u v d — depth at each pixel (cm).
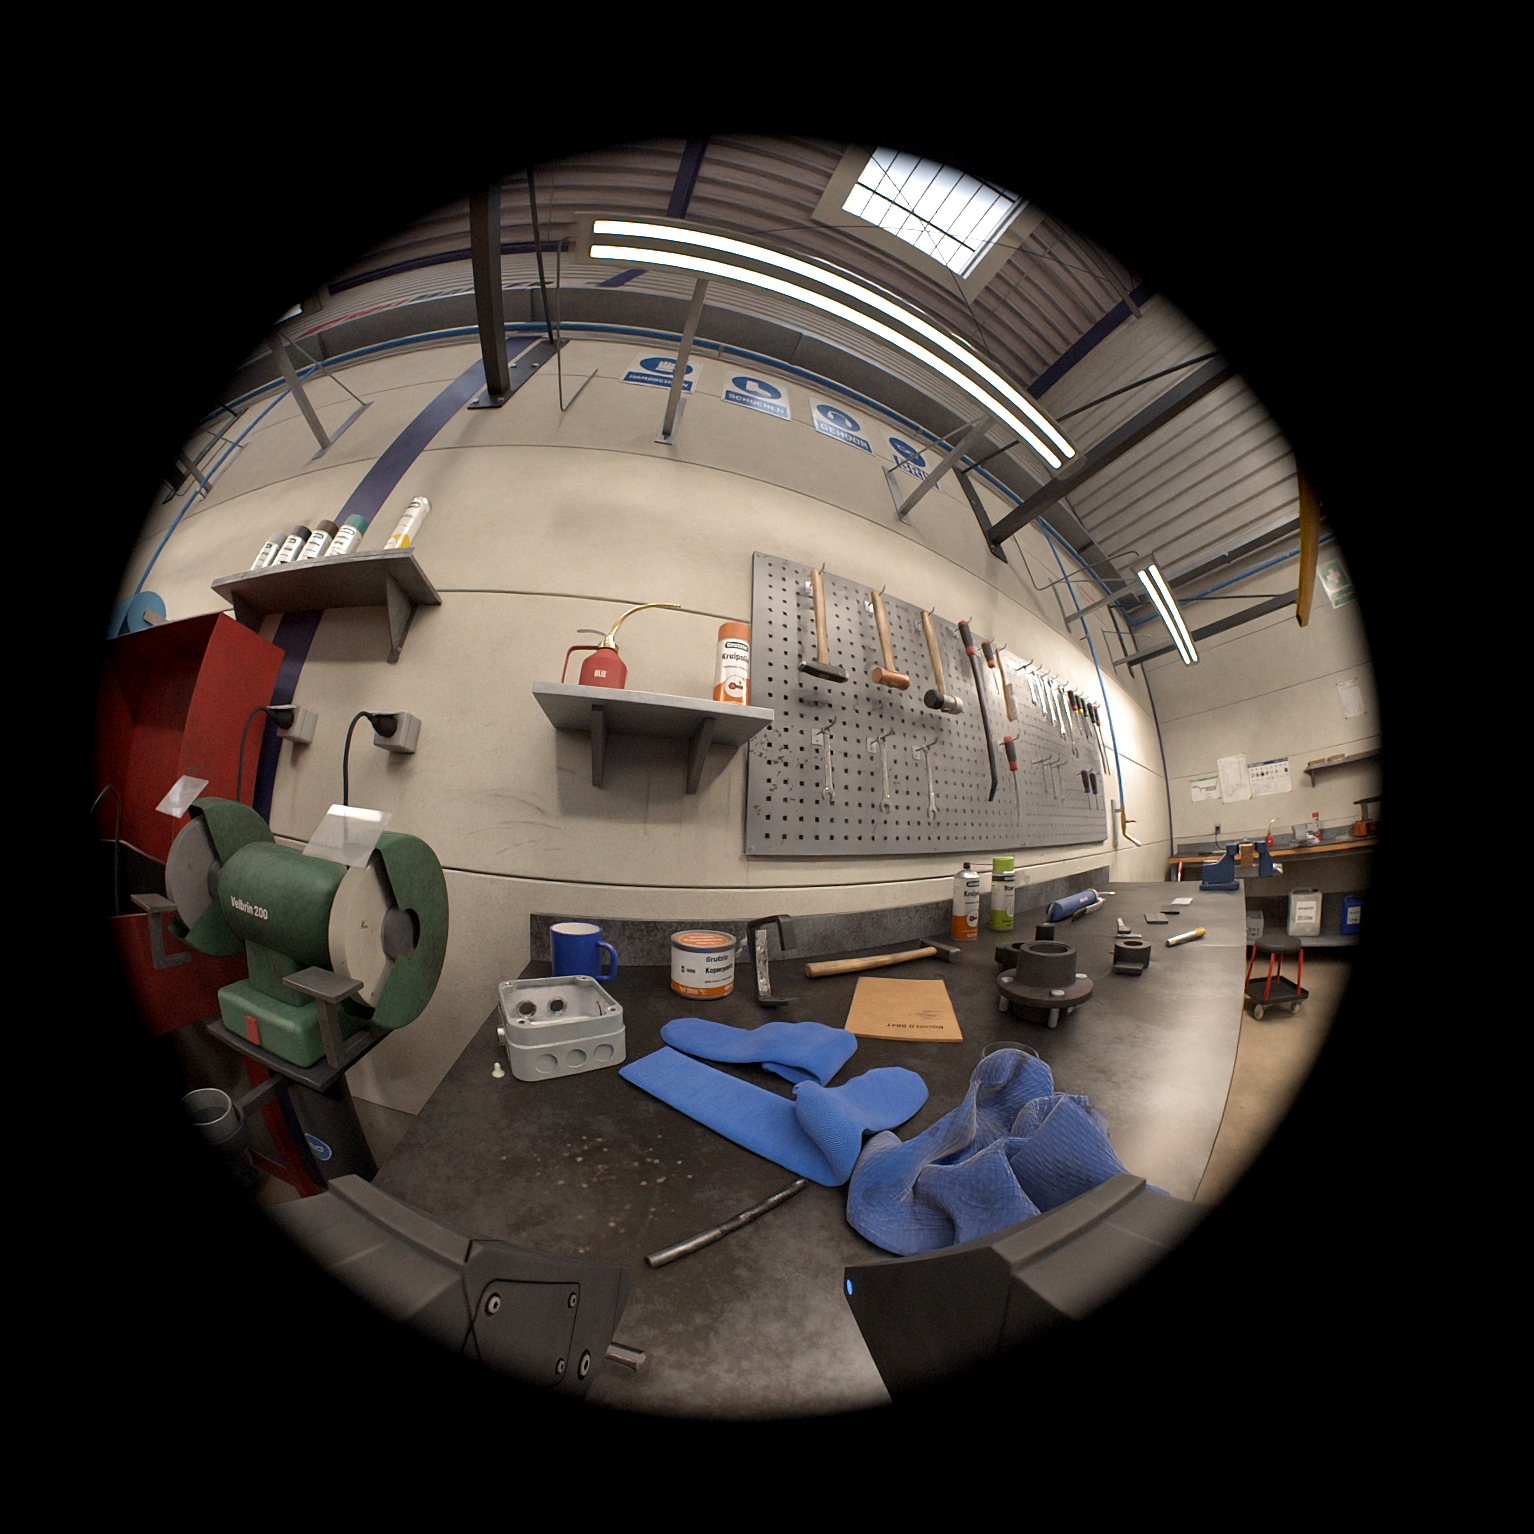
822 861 75.7
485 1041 27.1
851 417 121.2
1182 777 192.7
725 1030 37.0
